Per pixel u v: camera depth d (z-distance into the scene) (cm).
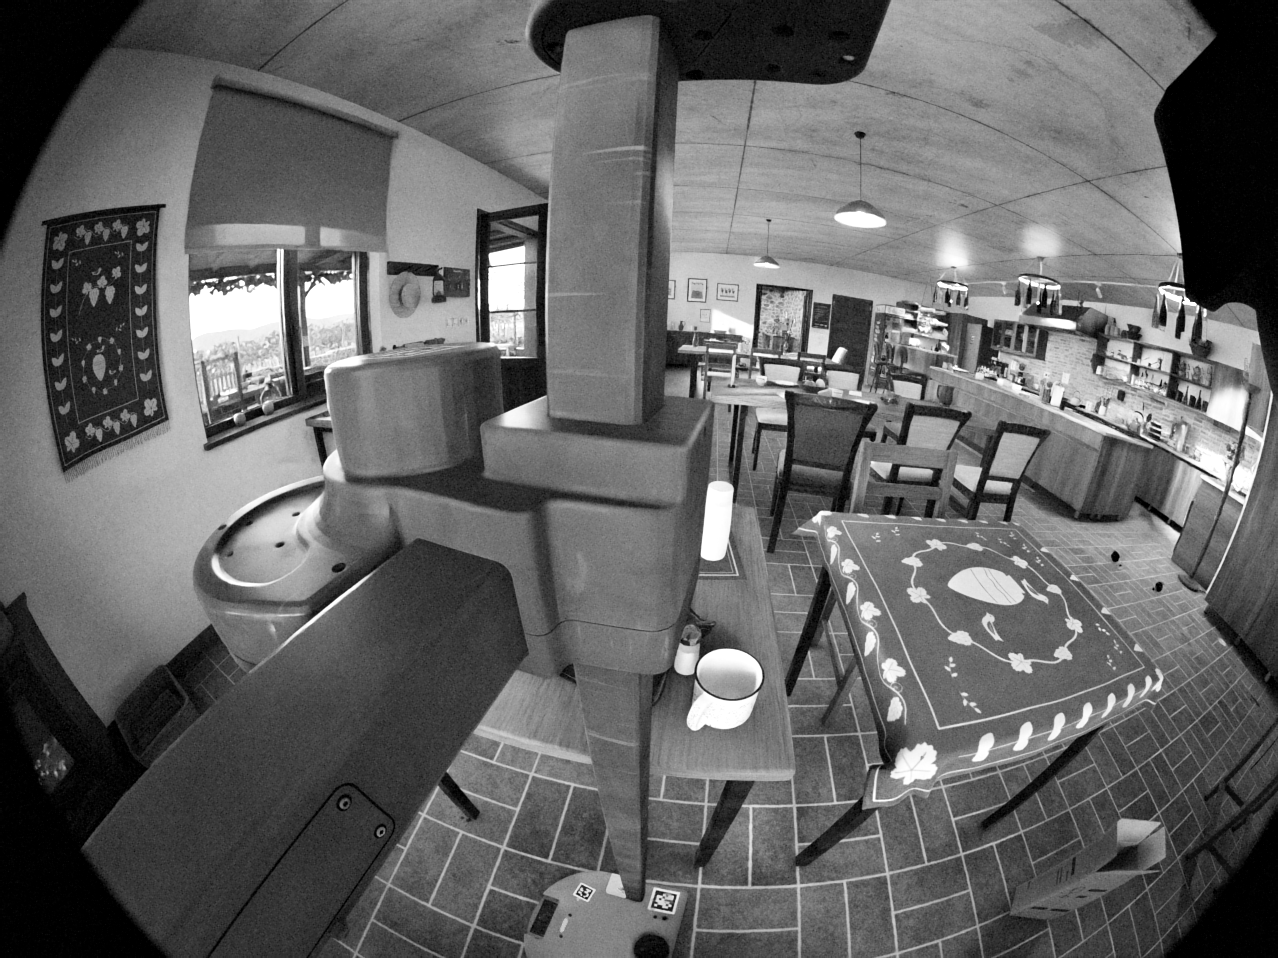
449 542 12.4
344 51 75.6
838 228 480.8
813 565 207.2
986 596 67.5
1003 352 667.3
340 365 12.0
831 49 8.5
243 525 12.0
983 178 197.8
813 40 8.2
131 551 56.1
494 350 15.7
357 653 7.6
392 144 172.2
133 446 59.2
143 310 53.0
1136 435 216.1
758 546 89.2
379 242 194.1
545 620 12.9
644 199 10.7
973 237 348.6
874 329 849.7
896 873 58.3
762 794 91.1
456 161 244.9
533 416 14.0
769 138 238.2
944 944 31.2
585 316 12.4
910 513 266.7
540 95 176.5
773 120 207.1
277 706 5.2
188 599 85.2
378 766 6.0
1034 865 40.5
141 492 64.0
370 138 150.8
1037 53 51.5
